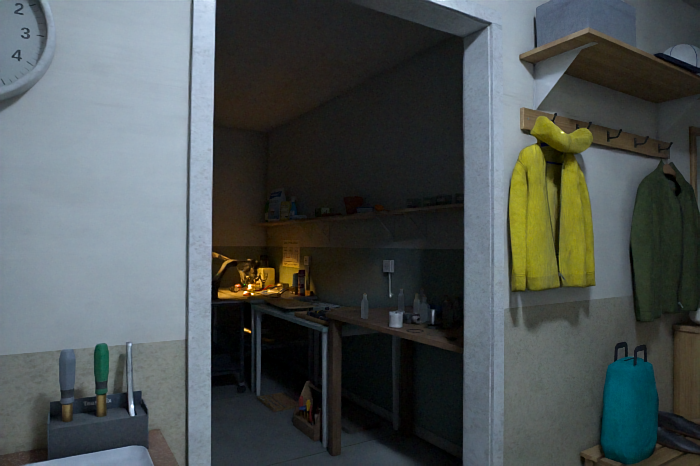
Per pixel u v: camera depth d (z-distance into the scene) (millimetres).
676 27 2420
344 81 3808
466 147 1766
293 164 4943
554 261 1717
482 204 1695
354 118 3933
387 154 3530
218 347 4406
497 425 1650
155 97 1099
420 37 2982
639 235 2048
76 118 1014
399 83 3416
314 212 4521
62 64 1001
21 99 962
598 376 1994
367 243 3741
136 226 1074
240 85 3906
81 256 1016
